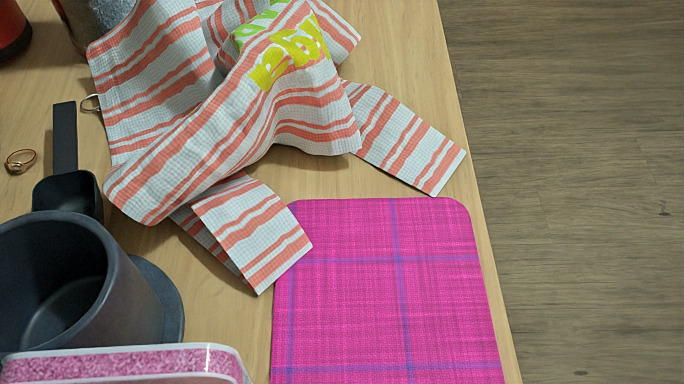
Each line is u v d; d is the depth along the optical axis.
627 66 1.784
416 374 0.310
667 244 1.397
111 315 0.255
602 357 1.225
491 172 1.526
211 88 0.382
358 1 0.516
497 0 1.986
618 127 1.629
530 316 1.279
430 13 0.507
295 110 0.372
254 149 0.356
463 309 0.333
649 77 1.754
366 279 0.344
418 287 0.342
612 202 1.471
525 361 1.217
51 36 0.481
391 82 0.453
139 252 0.357
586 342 1.245
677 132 1.619
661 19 1.924
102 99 0.422
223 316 0.332
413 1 0.517
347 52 0.420
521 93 1.709
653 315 1.285
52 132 0.416
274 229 0.345
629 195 1.485
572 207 1.460
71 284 0.329
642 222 1.435
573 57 1.809
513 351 0.321
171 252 0.357
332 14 0.417
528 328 1.262
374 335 0.323
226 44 0.365
